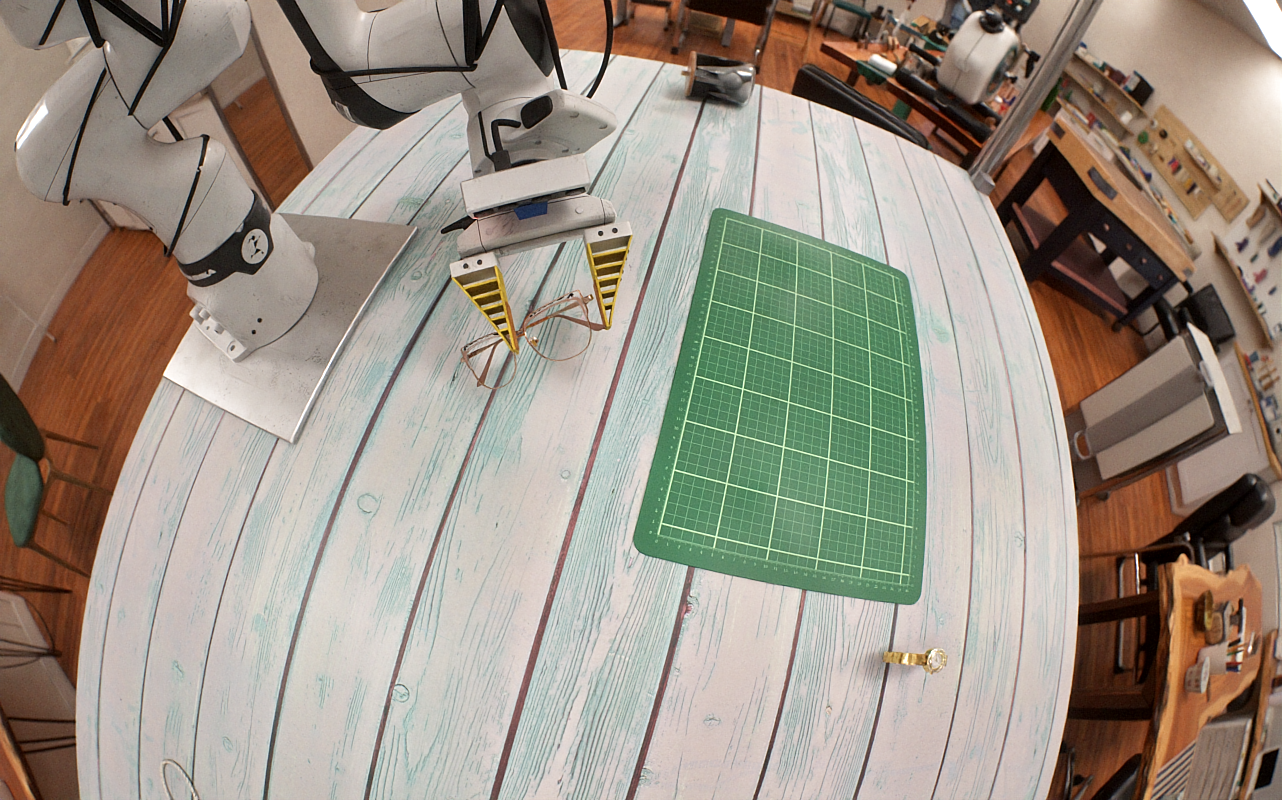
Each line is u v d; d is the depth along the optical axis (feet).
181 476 1.081
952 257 1.887
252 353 1.290
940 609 1.129
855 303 1.627
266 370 1.267
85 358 3.799
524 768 0.883
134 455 1.068
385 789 0.790
